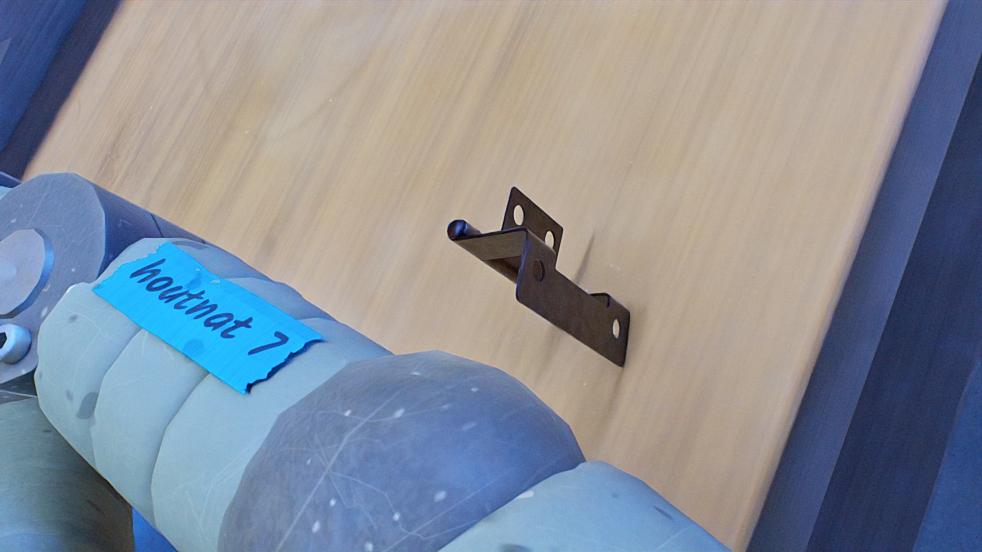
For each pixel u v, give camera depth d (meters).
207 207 0.343
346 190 0.284
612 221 0.206
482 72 0.264
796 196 0.177
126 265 0.050
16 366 0.050
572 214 0.215
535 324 0.207
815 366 0.163
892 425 0.713
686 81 0.210
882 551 0.679
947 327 0.719
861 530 0.695
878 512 0.692
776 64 0.195
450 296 0.231
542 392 0.197
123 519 0.062
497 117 0.250
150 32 0.476
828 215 0.171
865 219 0.168
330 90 0.320
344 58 0.323
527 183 0.230
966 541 0.845
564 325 0.163
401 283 0.246
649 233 0.197
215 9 0.428
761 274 0.175
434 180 0.257
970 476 0.866
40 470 0.059
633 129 0.214
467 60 0.272
